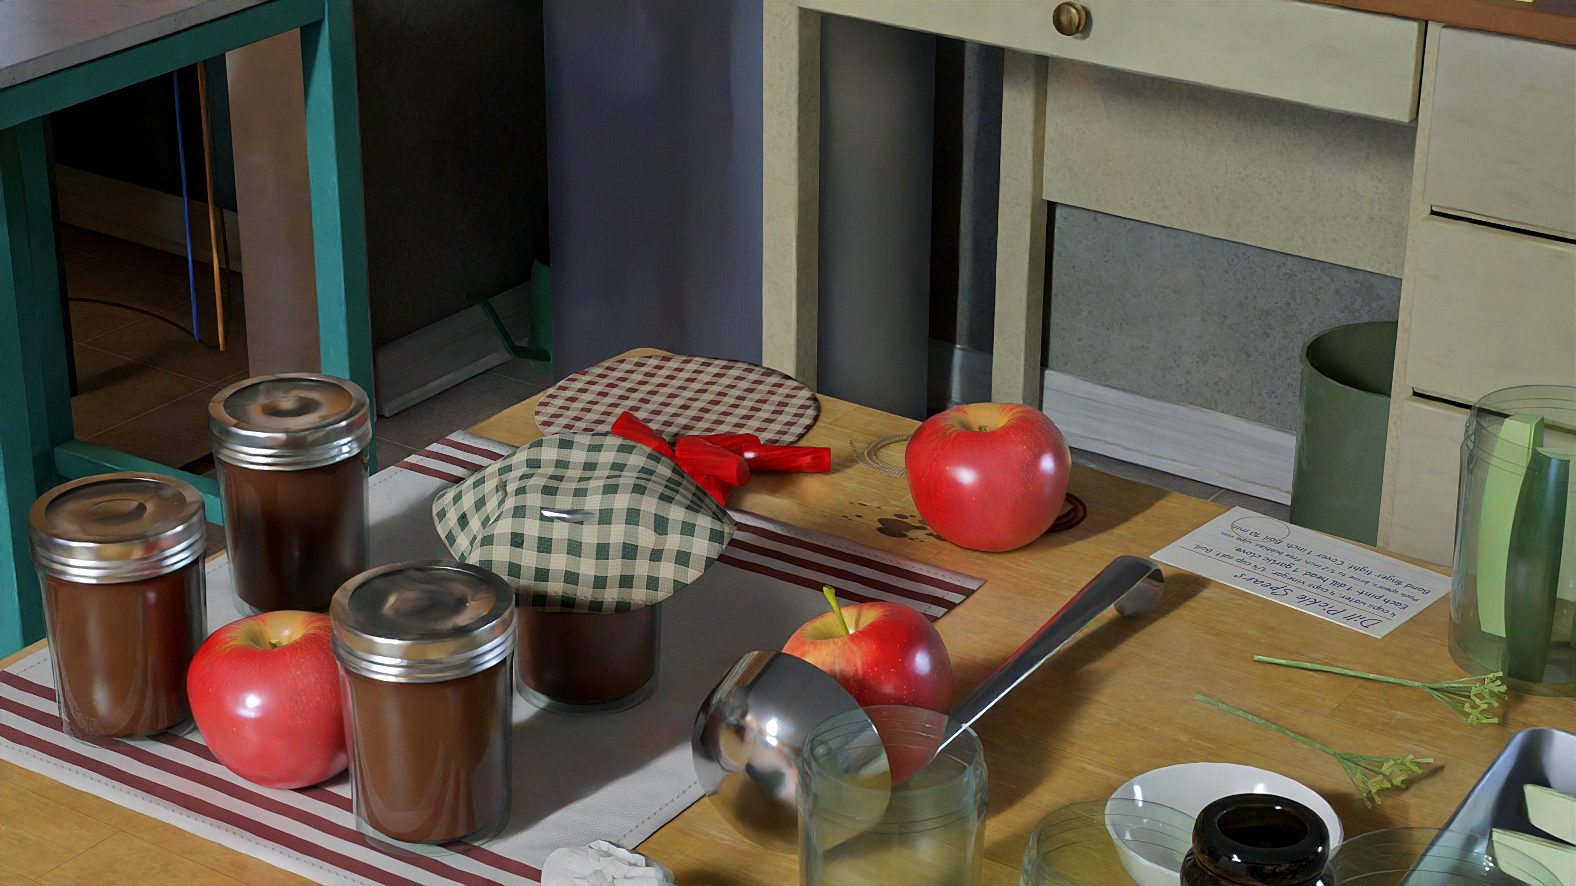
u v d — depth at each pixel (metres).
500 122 3.558
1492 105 2.412
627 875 1.095
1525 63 2.384
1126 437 3.378
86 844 1.179
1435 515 2.570
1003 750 1.251
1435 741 1.261
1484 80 2.409
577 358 3.395
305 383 1.356
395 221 3.442
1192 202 3.193
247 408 1.330
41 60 2.237
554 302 3.399
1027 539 1.411
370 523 1.450
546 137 3.639
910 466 1.412
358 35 3.313
